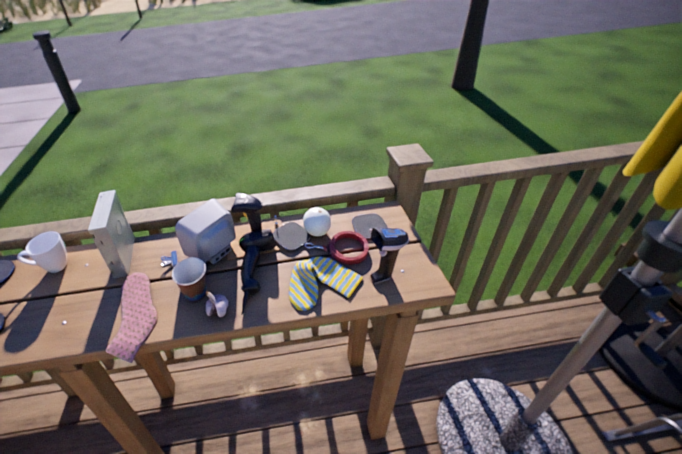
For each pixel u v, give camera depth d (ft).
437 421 4.726
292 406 5.078
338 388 5.223
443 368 5.338
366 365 5.455
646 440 4.475
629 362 5.089
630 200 4.681
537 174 4.001
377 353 5.588
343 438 4.728
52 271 3.316
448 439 4.505
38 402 5.375
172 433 4.920
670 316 5.715
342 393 5.166
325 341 5.805
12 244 3.649
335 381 5.304
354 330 4.862
